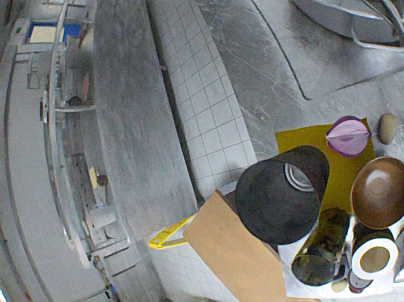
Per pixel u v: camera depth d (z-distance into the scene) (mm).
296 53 315
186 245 2221
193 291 2364
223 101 1532
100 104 1228
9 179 2003
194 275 2250
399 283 153
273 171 315
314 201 268
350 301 941
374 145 240
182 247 2289
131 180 1306
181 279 2503
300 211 261
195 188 1927
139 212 1288
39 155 2609
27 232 2097
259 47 352
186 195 1655
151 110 1588
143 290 2719
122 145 1314
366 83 228
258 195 266
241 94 407
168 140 1656
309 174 168
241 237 1087
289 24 305
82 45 1521
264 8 328
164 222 1420
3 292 1061
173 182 1587
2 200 1688
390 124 196
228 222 1137
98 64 1257
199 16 1510
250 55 371
